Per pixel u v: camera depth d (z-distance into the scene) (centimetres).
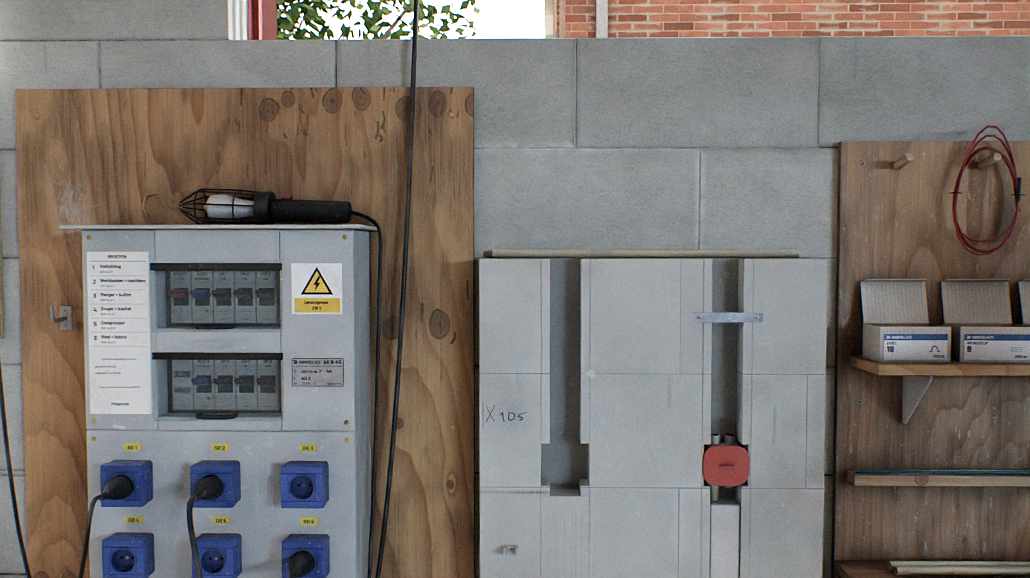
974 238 169.9
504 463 165.8
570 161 172.9
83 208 173.8
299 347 158.9
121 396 160.0
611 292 163.9
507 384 165.1
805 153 171.7
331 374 158.9
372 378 174.0
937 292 170.6
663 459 165.1
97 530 161.3
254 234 158.1
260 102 172.0
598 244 173.5
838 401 172.0
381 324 173.4
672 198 172.7
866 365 162.1
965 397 171.4
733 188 172.3
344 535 160.3
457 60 172.5
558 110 172.4
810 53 170.8
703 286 163.6
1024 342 159.4
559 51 171.9
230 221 173.2
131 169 173.2
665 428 164.8
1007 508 172.2
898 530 172.9
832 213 172.1
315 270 158.1
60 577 177.3
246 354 158.4
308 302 158.4
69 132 173.1
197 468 155.7
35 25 174.1
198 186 173.0
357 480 161.4
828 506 174.8
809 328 163.3
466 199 171.9
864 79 170.8
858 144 169.6
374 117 171.6
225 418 156.6
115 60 174.1
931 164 169.5
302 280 158.3
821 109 171.2
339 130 171.9
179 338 159.3
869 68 170.7
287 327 158.8
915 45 170.2
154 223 173.6
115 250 158.9
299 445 159.7
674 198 172.7
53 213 174.0
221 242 158.3
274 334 158.9
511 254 170.9
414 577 175.6
